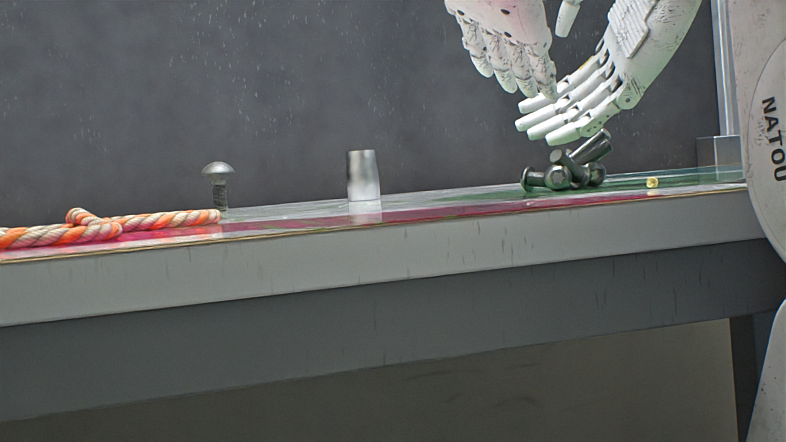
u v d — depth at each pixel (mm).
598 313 914
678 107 1970
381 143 1787
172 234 945
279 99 1744
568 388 2104
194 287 792
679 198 928
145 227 1048
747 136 876
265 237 818
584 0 1921
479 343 878
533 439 2081
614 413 2135
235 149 1713
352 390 1968
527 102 1288
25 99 1608
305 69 1757
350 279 831
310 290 822
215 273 797
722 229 941
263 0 1732
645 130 1953
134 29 1673
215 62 1703
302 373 830
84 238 905
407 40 1816
